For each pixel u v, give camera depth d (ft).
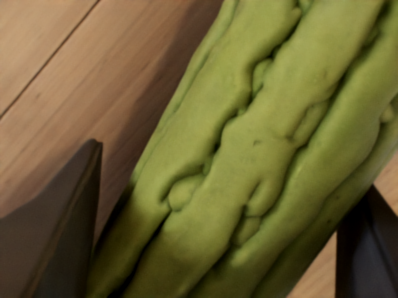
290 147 0.499
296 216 0.522
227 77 0.499
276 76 0.483
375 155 0.516
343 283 0.591
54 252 0.483
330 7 0.461
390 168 0.671
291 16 0.477
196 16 0.590
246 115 0.498
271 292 0.569
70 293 0.548
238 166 0.507
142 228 0.558
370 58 0.473
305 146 0.505
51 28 0.587
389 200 0.688
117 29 0.591
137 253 0.569
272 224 0.526
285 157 0.502
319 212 0.534
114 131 0.635
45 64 0.604
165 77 0.614
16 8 0.578
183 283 0.552
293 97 0.482
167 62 0.607
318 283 0.731
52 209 0.520
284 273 0.558
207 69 0.511
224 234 0.529
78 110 0.623
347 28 0.462
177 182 0.537
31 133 0.631
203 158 0.523
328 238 0.575
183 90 0.540
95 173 0.590
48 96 0.615
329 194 0.528
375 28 0.471
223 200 0.517
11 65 0.600
